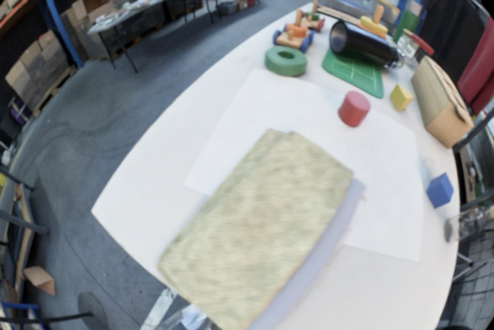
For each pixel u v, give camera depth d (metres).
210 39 1.946
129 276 0.815
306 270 0.129
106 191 0.169
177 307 0.755
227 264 0.127
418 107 0.238
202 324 0.253
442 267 0.108
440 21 0.221
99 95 1.564
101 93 1.577
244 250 0.132
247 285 0.119
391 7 0.376
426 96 0.210
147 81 1.576
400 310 0.100
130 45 2.101
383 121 0.211
